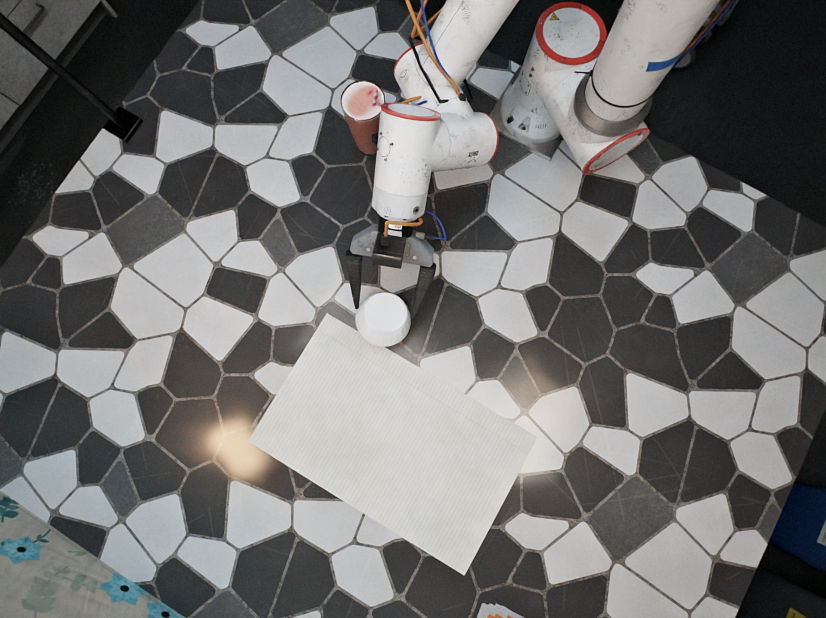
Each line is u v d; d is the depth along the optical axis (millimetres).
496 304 835
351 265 670
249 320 829
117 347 821
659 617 751
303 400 807
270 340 824
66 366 816
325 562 765
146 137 886
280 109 896
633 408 805
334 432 798
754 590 1525
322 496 781
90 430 798
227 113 894
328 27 925
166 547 768
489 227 858
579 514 777
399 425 800
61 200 866
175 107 897
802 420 802
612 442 796
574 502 780
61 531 771
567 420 802
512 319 830
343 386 811
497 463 790
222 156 880
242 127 890
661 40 452
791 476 787
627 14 458
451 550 768
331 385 811
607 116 612
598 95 586
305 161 878
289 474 787
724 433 798
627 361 818
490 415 803
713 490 783
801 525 1487
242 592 757
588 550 768
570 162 879
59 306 833
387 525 774
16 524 732
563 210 863
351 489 783
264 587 758
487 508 778
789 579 1593
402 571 763
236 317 830
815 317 831
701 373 815
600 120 624
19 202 1813
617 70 524
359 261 666
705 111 1879
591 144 676
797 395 809
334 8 932
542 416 803
